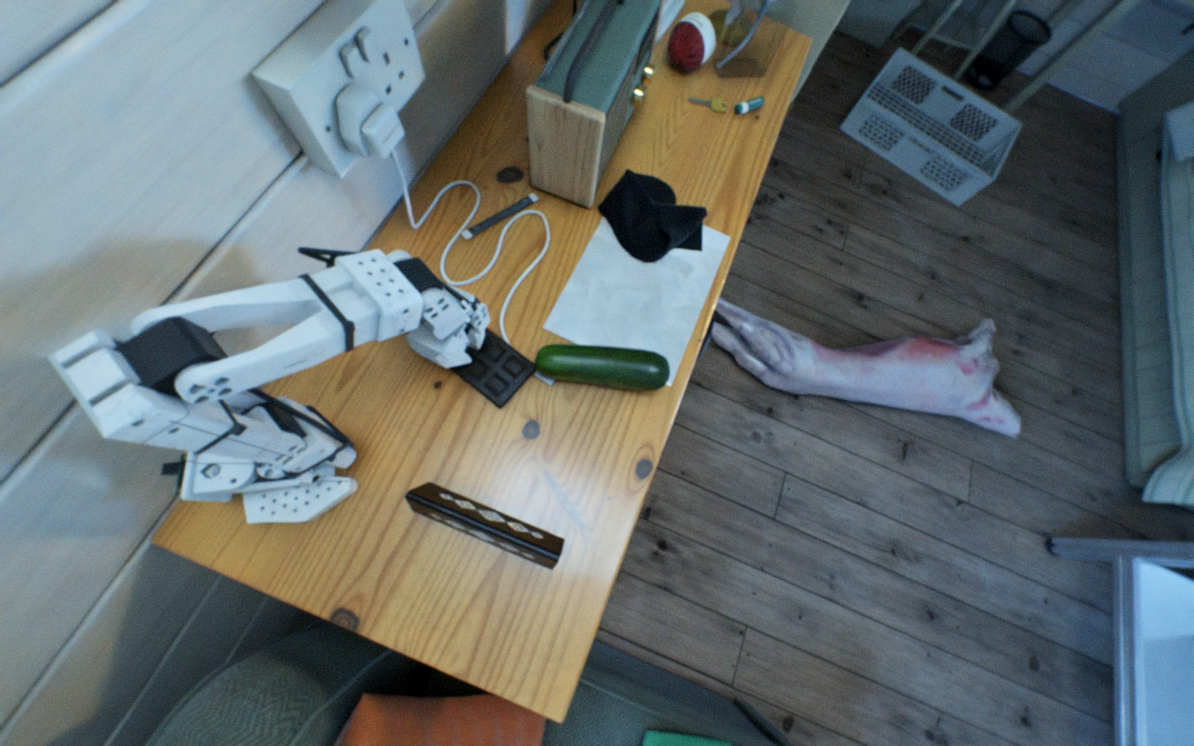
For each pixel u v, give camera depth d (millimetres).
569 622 423
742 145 654
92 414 197
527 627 417
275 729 353
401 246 525
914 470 1399
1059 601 1326
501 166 582
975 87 2060
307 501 414
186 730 336
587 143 477
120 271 291
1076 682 1257
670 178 615
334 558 414
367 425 455
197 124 298
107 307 293
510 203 566
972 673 1225
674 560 1213
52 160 239
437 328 337
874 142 1844
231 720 344
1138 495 1482
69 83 233
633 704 735
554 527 449
